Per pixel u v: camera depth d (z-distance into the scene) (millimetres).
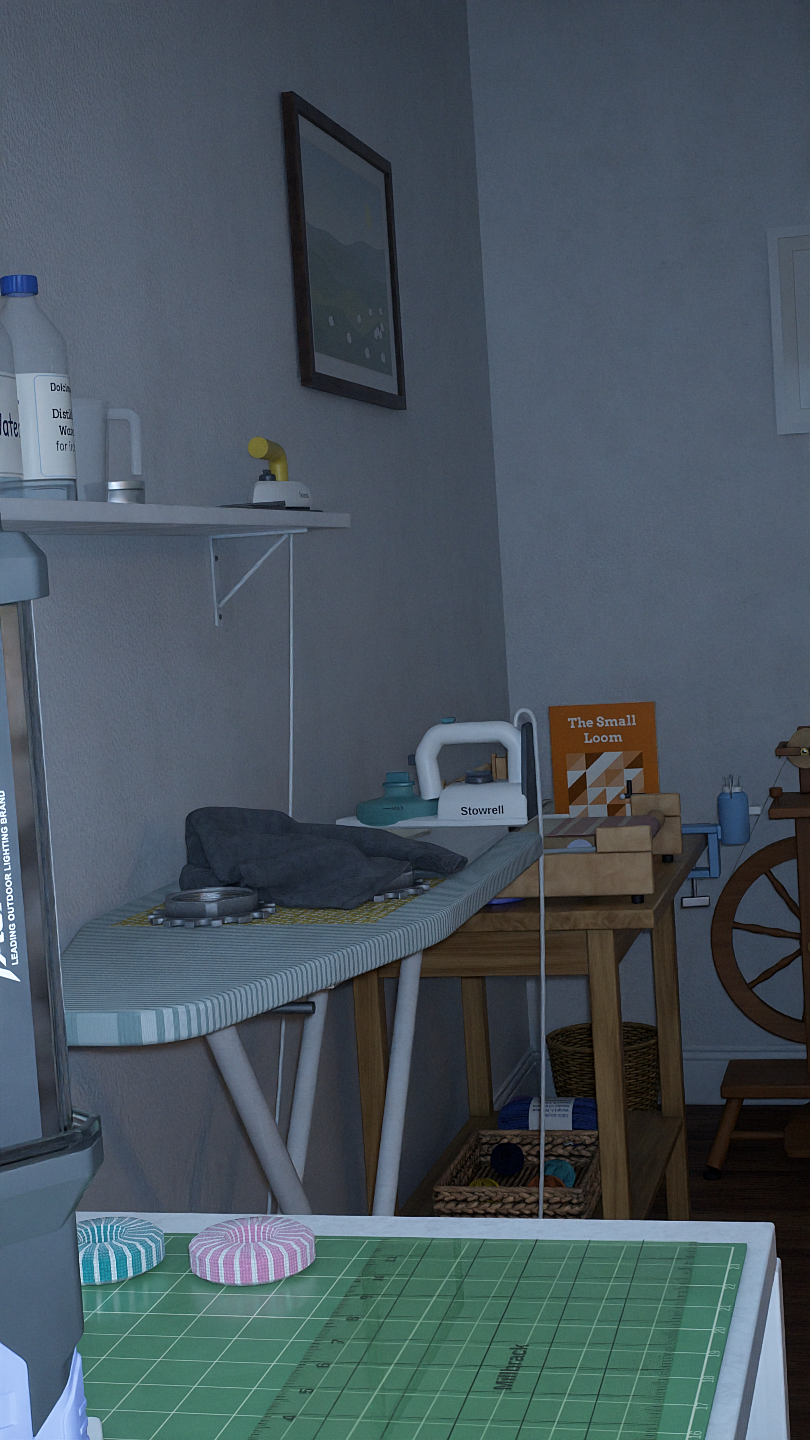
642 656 4479
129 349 2397
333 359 3214
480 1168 3388
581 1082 4308
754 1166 4043
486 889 2177
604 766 3584
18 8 2132
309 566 3081
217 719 2642
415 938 1924
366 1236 990
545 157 4434
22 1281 526
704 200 4360
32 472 1862
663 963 3637
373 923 1939
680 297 4390
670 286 4393
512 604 4540
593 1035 2943
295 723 2975
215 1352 853
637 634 4478
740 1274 906
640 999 4549
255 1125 1971
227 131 2791
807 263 4306
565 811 3610
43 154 2178
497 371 4501
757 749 4436
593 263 4429
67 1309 534
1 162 2074
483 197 4474
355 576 3336
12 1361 524
